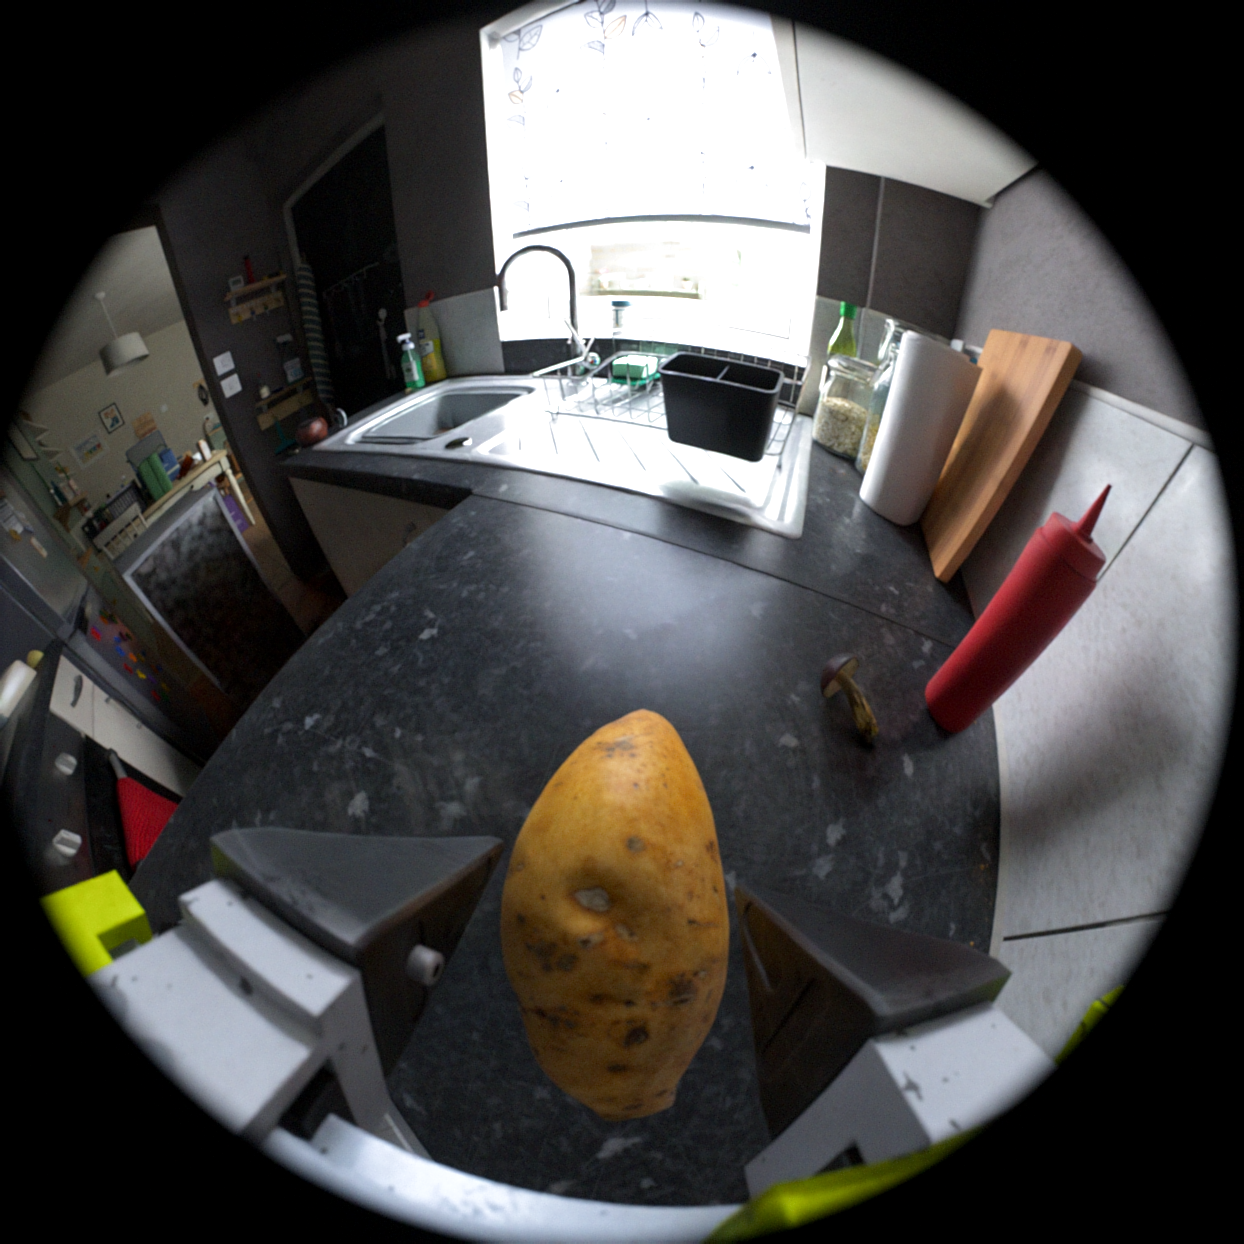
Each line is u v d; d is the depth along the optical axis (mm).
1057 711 139
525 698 251
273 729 225
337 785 203
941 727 215
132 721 541
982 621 176
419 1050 98
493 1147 62
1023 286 152
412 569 345
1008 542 243
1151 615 69
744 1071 93
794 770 210
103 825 227
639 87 256
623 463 492
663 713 242
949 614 292
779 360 621
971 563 320
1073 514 143
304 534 1668
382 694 252
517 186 508
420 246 674
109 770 327
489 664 270
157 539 665
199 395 2393
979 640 176
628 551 350
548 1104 85
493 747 228
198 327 654
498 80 266
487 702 249
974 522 261
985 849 147
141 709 603
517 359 875
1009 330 203
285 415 1271
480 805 202
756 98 219
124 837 262
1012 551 234
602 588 318
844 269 419
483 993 128
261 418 1158
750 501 428
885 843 170
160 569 699
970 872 140
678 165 390
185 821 157
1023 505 216
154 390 1808
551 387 776
